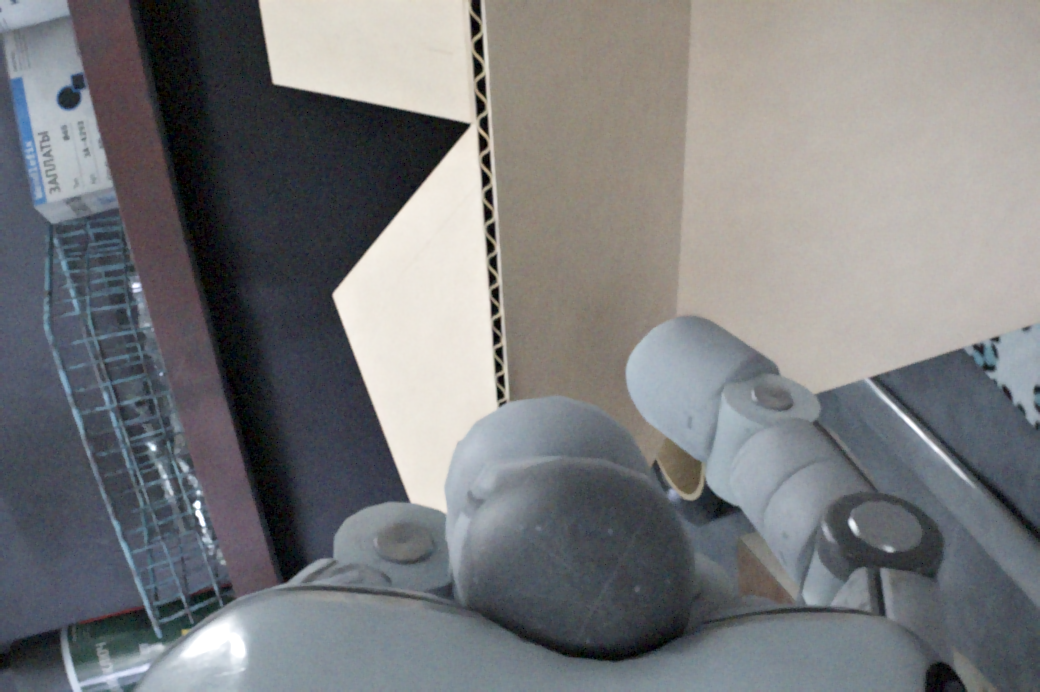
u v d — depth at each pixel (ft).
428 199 1.541
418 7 1.453
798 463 0.475
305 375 3.172
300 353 3.130
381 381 1.465
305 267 2.999
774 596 1.765
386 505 0.425
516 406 0.323
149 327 2.301
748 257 0.996
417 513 0.423
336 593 0.236
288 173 2.848
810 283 1.042
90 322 2.246
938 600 0.411
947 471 1.444
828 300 1.063
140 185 1.990
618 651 0.243
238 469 2.372
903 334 1.131
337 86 1.594
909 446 1.523
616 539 0.242
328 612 0.231
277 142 2.796
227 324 3.013
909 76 0.931
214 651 0.227
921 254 1.069
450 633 0.230
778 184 0.957
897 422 1.546
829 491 0.458
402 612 0.233
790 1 0.849
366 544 0.406
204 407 2.269
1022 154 1.033
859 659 0.231
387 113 2.848
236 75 2.674
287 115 2.768
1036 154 1.040
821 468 0.469
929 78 0.940
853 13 0.874
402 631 0.228
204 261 2.898
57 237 2.653
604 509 0.246
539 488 0.253
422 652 0.225
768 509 0.475
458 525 0.306
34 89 2.180
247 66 2.671
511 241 0.635
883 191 1.002
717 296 1.012
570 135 0.673
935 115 0.967
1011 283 1.143
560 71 0.635
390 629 0.229
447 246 1.470
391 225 1.582
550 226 0.681
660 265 0.919
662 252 0.915
